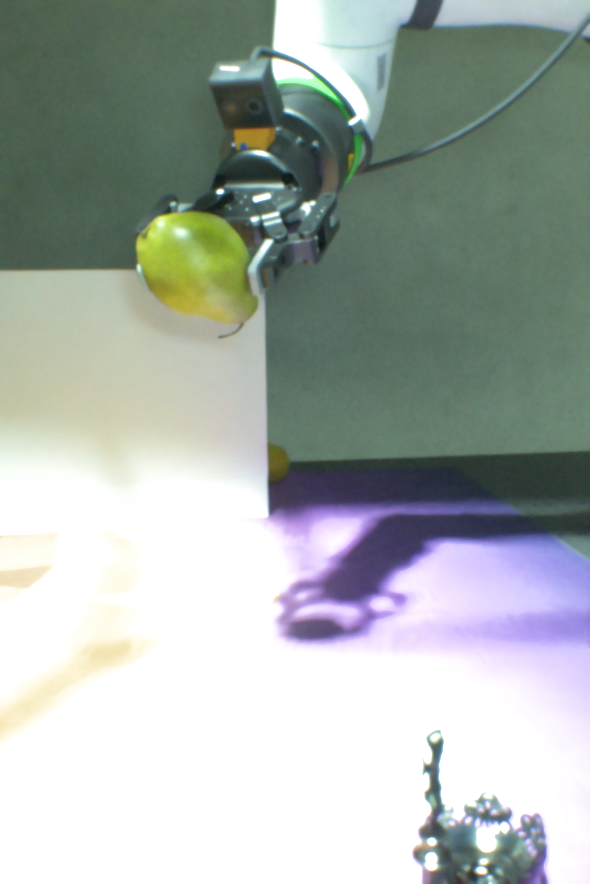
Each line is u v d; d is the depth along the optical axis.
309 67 0.650
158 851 0.496
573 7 0.679
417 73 1.845
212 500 1.203
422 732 0.625
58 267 1.853
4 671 0.735
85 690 0.698
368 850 0.494
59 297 1.113
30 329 1.113
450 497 1.321
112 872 0.478
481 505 1.271
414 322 1.939
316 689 0.694
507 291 1.944
